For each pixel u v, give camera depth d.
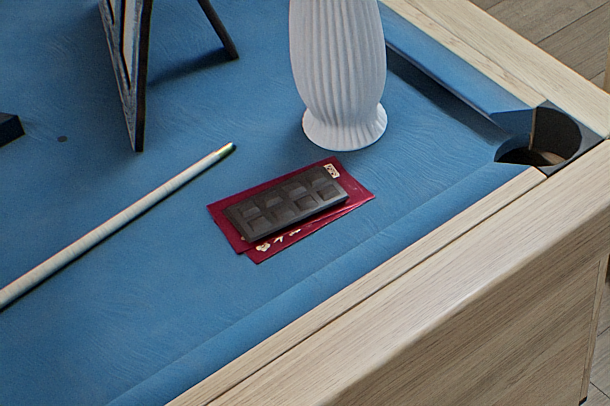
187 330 1.227
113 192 1.358
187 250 1.301
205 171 1.385
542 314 1.523
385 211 1.350
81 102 1.459
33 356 1.199
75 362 1.196
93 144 1.410
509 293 1.263
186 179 1.365
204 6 1.449
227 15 1.585
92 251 1.296
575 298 1.568
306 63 1.322
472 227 1.281
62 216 1.330
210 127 1.436
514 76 1.455
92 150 1.403
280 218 1.315
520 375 1.588
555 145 1.453
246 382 1.133
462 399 1.500
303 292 1.214
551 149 1.462
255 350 1.159
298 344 1.170
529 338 1.538
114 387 1.176
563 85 1.442
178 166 1.389
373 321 1.187
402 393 1.222
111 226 1.306
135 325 1.229
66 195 1.352
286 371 1.143
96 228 1.304
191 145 1.414
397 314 1.194
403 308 1.200
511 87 1.437
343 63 1.308
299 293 1.213
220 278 1.275
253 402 1.118
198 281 1.272
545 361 1.621
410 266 1.239
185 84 1.488
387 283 1.224
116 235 1.313
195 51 1.532
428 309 1.200
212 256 1.296
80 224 1.323
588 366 1.749
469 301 1.212
